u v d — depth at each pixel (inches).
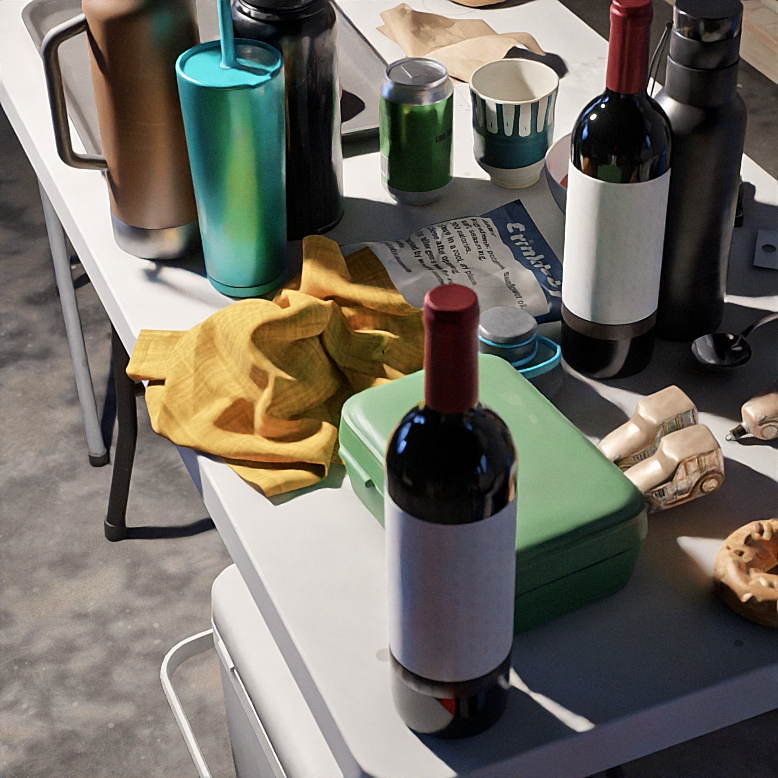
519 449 43.69
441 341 33.64
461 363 33.93
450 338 33.54
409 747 39.51
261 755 65.26
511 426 44.46
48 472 93.24
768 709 42.39
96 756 76.90
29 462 93.97
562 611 42.60
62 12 72.32
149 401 50.74
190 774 75.96
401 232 57.87
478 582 36.51
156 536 88.84
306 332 49.00
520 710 40.37
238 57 51.49
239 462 47.96
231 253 53.58
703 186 48.90
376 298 50.15
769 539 43.53
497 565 36.57
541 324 53.29
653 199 47.15
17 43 70.42
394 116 57.03
